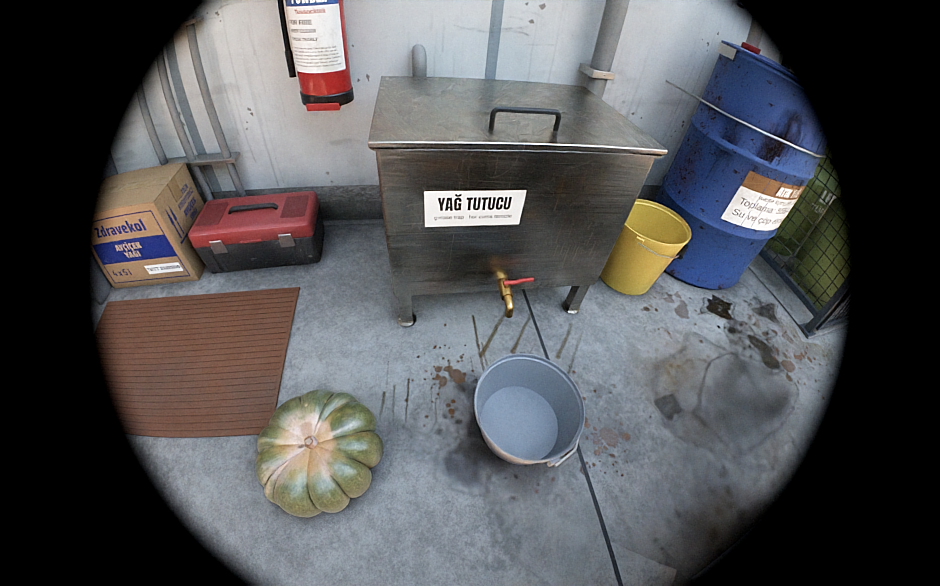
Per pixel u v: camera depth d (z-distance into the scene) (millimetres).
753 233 1021
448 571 585
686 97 1167
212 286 1037
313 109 864
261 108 988
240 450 701
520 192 713
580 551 621
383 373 881
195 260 1032
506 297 857
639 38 1001
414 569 582
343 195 1262
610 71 990
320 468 581
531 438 785
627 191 753
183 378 799
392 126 632
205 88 866
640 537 640
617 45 932
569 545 629
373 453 631
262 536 585
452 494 689
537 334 1013
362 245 1239
